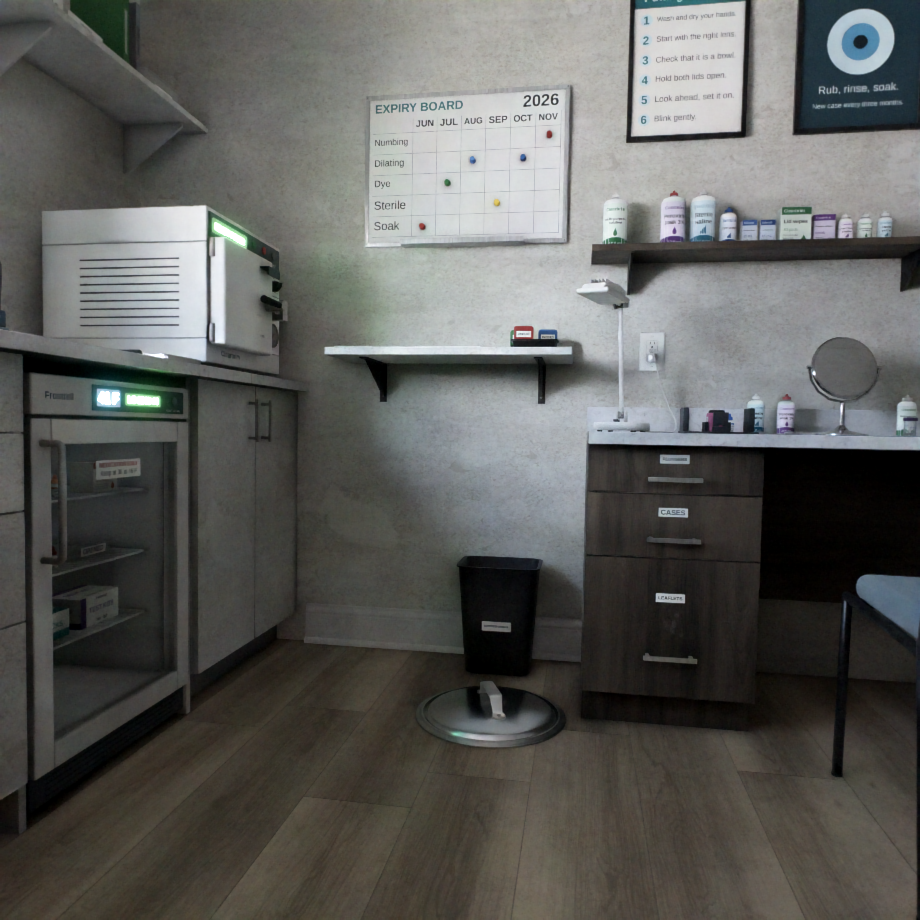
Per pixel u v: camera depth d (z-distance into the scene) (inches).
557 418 91.70
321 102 94.91
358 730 69.71
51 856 48.63
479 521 93.97
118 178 94.96
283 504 93.30
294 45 95.17
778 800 57.80
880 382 85.24
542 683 83.57
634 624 69.47
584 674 70.48
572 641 92.08
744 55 85.34
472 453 93.71
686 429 71.82
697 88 86.60
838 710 61.49
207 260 75.22
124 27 82.49
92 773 60.23
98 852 49.18
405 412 94.94
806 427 86.09
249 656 91.16
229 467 78.67
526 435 92.45
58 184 84.21
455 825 53.32
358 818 54.03
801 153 85.53
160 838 50.97
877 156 84.18
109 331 77.20
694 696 68.84
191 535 72.75
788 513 85.30
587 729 70.90
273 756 63.92
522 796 57.71
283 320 87.90
